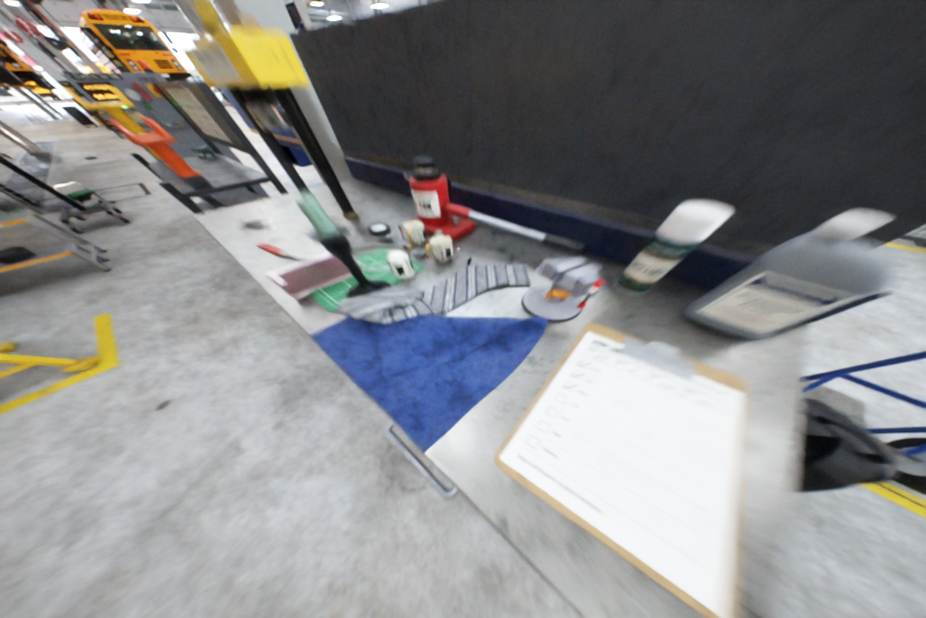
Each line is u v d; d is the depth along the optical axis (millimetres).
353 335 417
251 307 1644
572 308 439
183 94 1241
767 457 275
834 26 377
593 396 327
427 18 719
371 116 1166
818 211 518
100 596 725
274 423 1082
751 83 458
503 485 261
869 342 1338
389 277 534
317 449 1003
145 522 846
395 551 782
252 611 699
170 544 804
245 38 416
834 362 1251
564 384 341
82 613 702
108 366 1319
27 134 8093
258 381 1236
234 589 730
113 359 1353
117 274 1964
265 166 1294
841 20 371
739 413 307
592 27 532
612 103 599
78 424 1096
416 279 531
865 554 757
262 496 892
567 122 686
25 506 885
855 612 677
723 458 272
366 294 467
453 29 698
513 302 471
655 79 528
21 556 790
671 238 366
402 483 913
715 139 536
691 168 594
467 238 662
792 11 389
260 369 1288
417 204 613
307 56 1146
